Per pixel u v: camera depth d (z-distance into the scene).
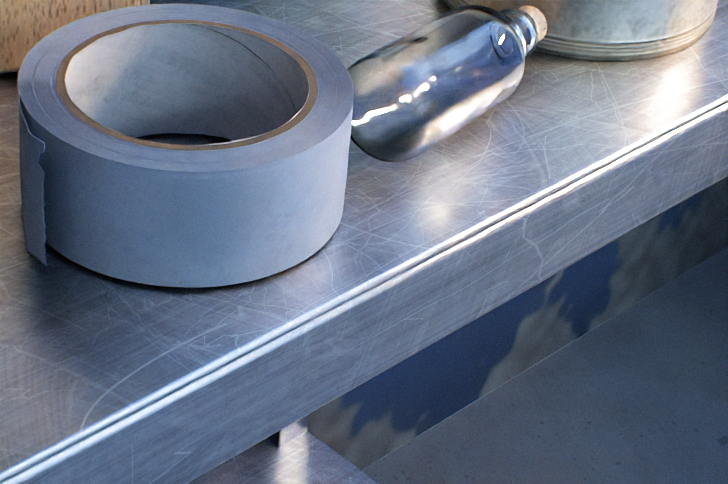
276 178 0.554
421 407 1.807
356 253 0.593
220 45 0.623
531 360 1.934
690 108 0.694
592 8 0.706
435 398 1.820
